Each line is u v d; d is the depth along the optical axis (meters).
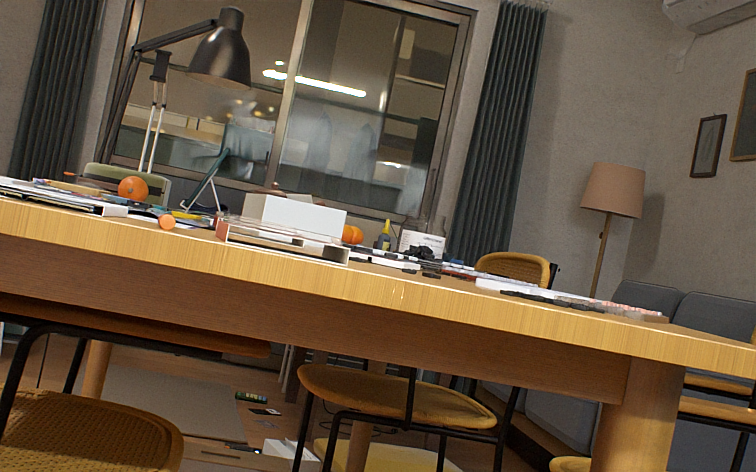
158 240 0.776
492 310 0.824
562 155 4.851
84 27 4.355
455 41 4.784
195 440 3.012
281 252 0.815
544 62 4.821
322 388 1.911
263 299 0.884
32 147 4.344
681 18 4.491
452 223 4.650
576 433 3.087
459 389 4.612
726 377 3.003
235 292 0.880
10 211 0.757
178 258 0.779
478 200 4.645
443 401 2.094
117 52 4.506
